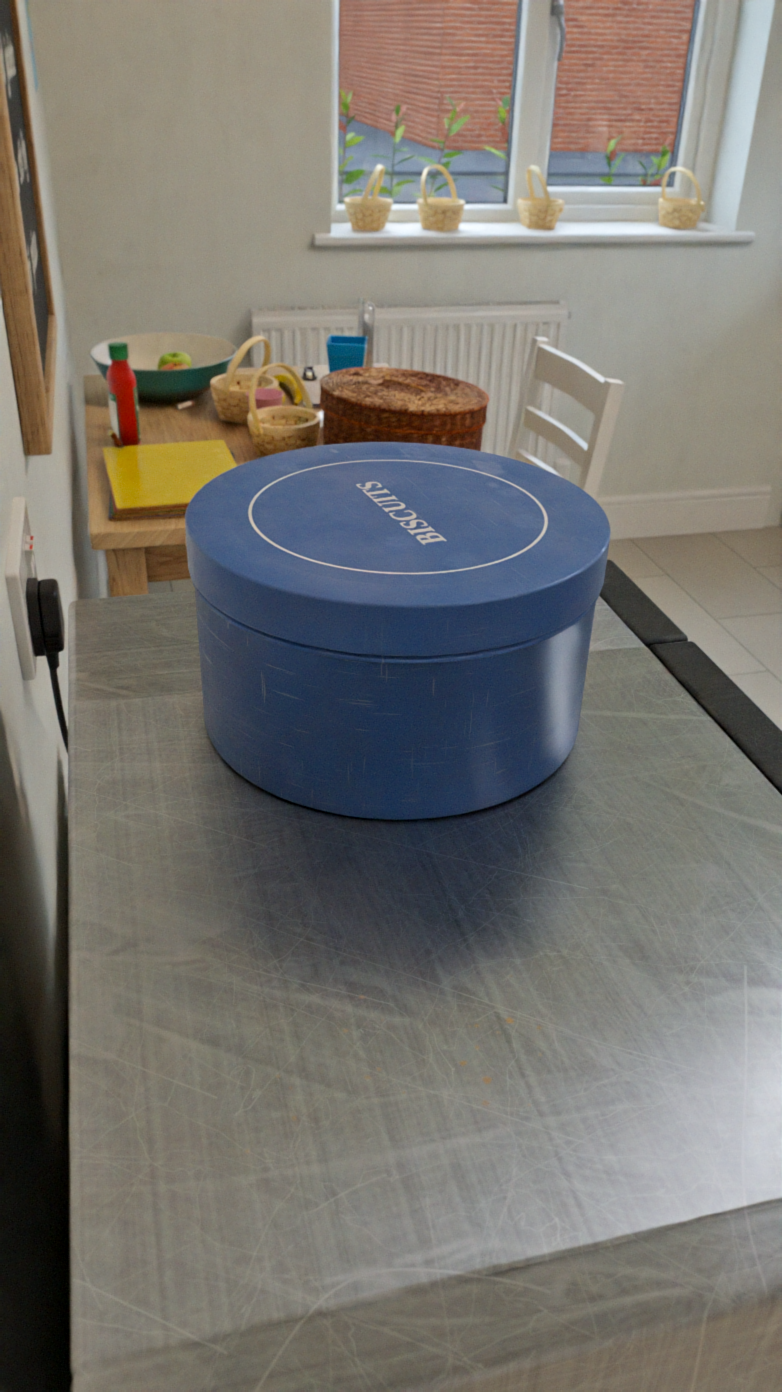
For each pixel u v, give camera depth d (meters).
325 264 2.945
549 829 0.469
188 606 0.635
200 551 0.451
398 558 0.450
